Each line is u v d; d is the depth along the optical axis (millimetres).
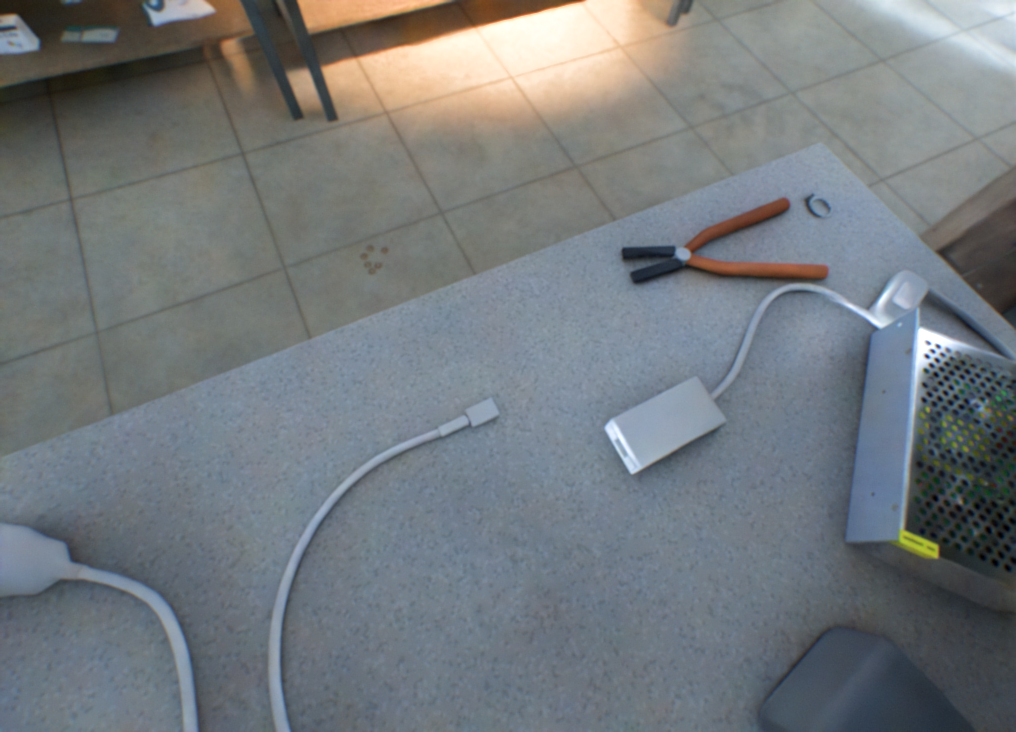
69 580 252
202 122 1525
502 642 252
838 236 384
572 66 1756
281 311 1262
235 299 1269
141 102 1543
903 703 211
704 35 1886
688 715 244
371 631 250
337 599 255
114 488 272
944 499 257
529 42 1799
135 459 279
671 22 1873
